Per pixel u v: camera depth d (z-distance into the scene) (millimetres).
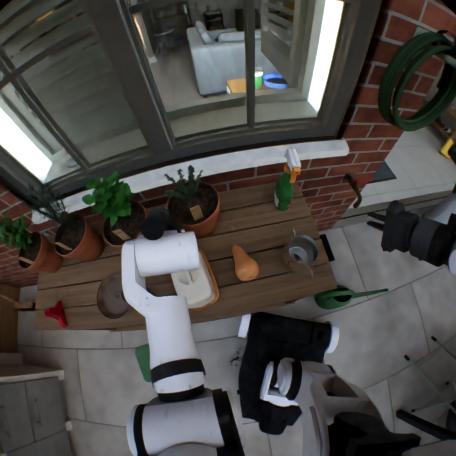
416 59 249
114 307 566
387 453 114
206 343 1199
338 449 202
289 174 523
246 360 993
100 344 1225
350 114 519
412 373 922
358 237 1392
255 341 1032
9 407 561
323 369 529
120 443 905
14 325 1270
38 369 1019
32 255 551
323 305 1153
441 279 1155
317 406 308
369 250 1340
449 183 1523
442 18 170
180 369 211
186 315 268
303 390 466
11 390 633
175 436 150
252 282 572
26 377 792
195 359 233
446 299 1082
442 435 411
